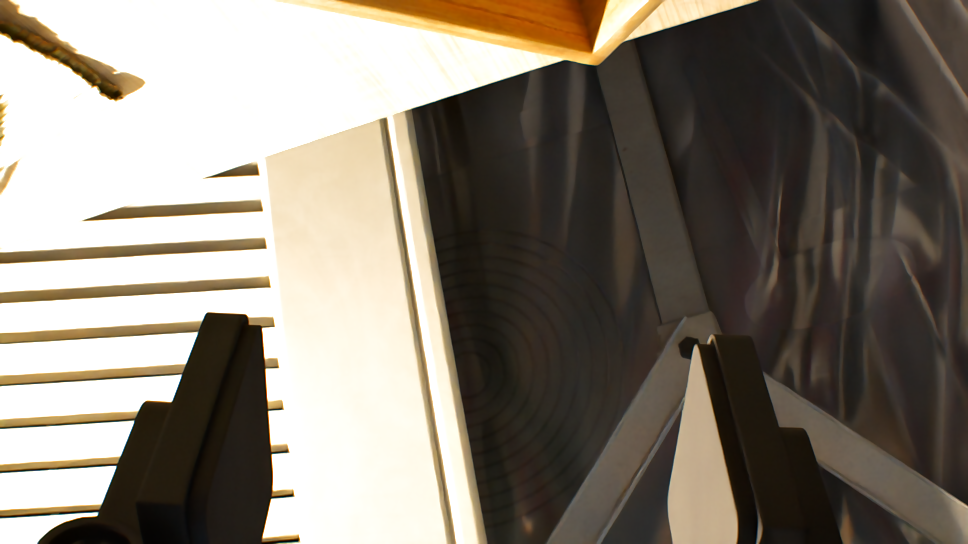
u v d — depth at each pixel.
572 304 2.025
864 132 2.461
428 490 0.861
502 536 1.912
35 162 0.719
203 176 0.772
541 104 2.161
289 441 0.859
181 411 0.135
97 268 0.890
